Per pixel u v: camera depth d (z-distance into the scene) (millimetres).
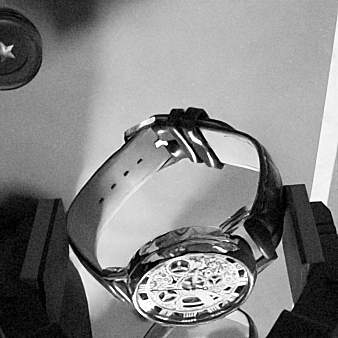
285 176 372
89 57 301
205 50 308
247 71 319
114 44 299
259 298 449
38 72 302
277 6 298
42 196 355
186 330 462
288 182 375
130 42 299
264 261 205
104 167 234
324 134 355
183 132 230
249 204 383
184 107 328
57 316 198
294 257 194
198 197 372
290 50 315
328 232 197
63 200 359
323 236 195
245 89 327
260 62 317
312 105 340
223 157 230
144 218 377
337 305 165
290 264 203
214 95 326
